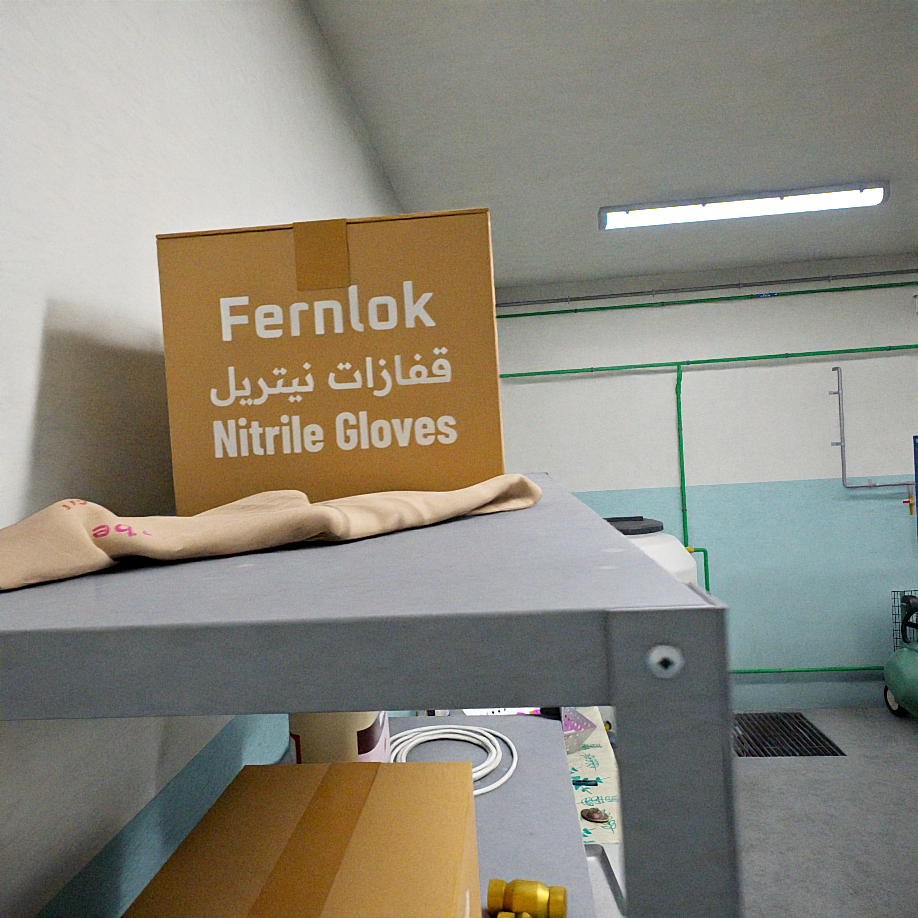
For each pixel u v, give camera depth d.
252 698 0.214
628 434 4.266
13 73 0.547
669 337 4.223
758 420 4.188
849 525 4.156
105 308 0.653
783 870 2.699
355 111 1.933
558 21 1.614
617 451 4.276
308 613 0.218
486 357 0.563
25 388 0.538
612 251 3.634
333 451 0.573
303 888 0.438
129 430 0.682
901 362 4.097
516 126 2.133
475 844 0.587
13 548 0.297
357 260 0.567
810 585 4.190
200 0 0.917
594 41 1.704
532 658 0.205
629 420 4.263
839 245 3.808
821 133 2.328
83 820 0.578
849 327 4.119
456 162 2.374
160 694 0.216
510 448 4.340
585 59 1.782
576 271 4.018
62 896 0.547
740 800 3.222
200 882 0.451
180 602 0.248
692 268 4.124
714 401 4.209
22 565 0.294
